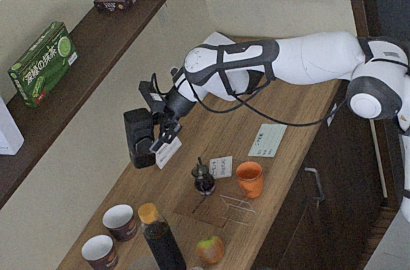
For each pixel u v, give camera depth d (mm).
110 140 2450
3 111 1805
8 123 1823
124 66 2483
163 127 2012
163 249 2025
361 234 2961
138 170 2500
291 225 2348
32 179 2148
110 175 2465
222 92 1905
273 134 2450
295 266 2404
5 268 2080
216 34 1964
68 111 1924
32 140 1872
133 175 2488
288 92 2592
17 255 2118
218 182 2347
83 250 2195
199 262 2130
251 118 2542
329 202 2621
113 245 2187
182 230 2241
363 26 2664
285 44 1763
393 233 2225
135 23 2165
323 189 2561
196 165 2267
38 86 1980
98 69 2034
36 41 1999
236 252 2120
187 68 1858
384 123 2935
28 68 1942
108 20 2222
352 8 2633
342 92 2646
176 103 1996
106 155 2438
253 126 2508
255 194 2246
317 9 2708
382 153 3034
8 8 2012
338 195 2695
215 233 2196
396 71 1684
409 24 3990
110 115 2440
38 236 2188
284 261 2324
